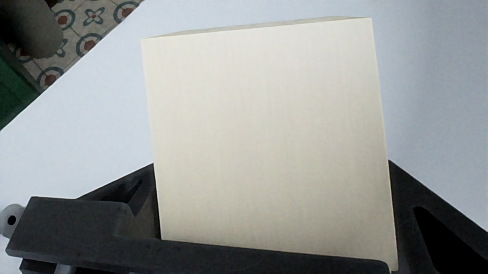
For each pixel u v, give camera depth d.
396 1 0.476
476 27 0.427
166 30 0.563
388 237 0.095
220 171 0.112
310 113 0.102
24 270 0.108
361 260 0.073
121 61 0.557
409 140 0.386
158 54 0.119
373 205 0.097
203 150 0.114
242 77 0.109
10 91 0.887
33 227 0.106
